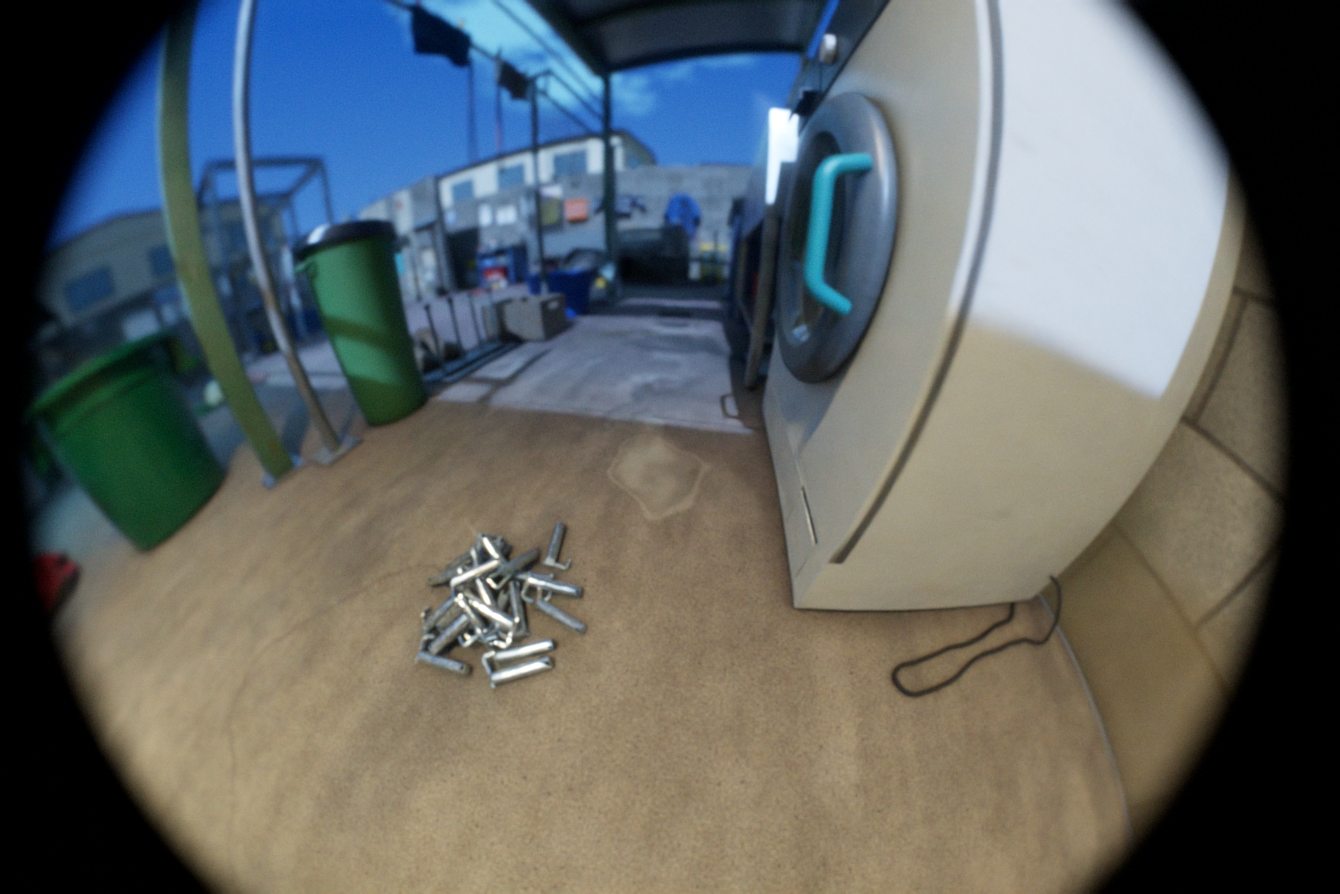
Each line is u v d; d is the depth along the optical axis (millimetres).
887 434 213
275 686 164
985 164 83
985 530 219
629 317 2018
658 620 360
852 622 333
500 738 218
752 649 320
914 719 205
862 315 240
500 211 5355
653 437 736
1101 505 152
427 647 291
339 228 452
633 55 1643
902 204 172
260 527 375
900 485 217
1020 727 135
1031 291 109
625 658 315
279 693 160
